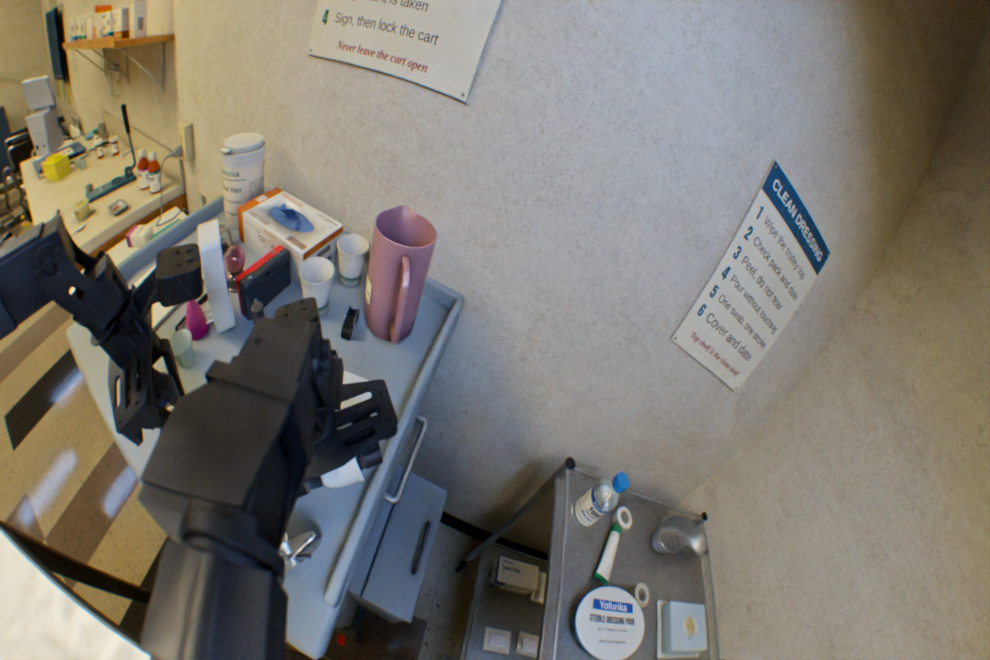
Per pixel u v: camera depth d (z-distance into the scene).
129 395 0.113
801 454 0.474
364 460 0.259
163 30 0.331
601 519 0.632
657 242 0.509
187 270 0.148
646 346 0.624
